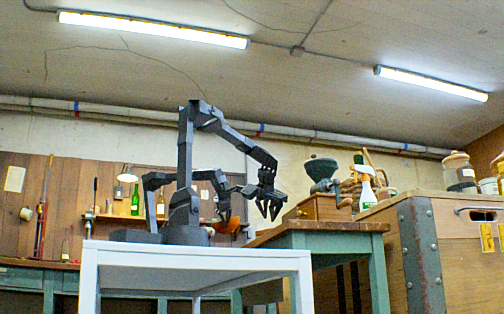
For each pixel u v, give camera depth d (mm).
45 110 3200
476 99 3399
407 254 1121
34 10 2248
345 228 1120
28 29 2425
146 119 3478
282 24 2575
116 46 2693
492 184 1334
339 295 1453
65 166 3165
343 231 1141
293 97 3457
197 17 2478
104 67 2914
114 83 3126
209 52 2827
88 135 3365
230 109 3616
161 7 2371
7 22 2331
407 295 1095
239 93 3367
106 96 3301
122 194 3214
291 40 2734
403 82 3262
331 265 1397
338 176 4071
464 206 1200
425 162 4559
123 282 1364
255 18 2513
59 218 3002
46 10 2284
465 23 2542
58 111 3237
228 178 3621
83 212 2948
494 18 2475
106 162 3298
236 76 3128
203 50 2802
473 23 2538
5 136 3100
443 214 1157
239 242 3438
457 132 4214
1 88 3047
